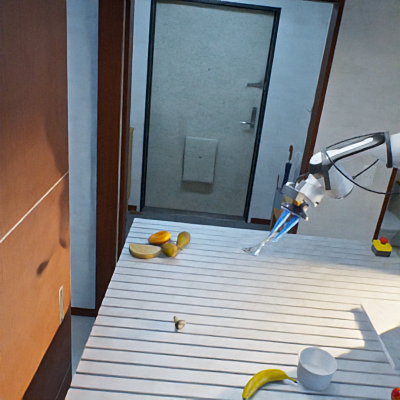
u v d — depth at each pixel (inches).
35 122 40.41
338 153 54.96
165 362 50.29
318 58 149.81
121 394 45.41
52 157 46.12
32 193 41.52
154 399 45.28
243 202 176.20
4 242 36.39
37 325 46.97
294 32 146.72
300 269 73.39
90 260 104.58
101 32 82.59
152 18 145.41
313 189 59.66
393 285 71.85
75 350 99.22
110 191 95.03
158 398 45.45
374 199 97.58
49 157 45.20
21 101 36.83
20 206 38.96
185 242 75.51
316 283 69.82
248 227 169.95
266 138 160.83
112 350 51.59
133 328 55.35
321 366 51.79
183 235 75.81
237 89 159.06
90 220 100.49
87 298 108.79
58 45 44.38
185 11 149.25
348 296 67.70
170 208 177.63
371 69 86.88
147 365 49.82
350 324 60.79
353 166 94.68
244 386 48.28
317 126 91.18
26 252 41.57
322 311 62.92
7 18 32.77
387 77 87.43
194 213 176.31
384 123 90.99
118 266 68.30
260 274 70.51
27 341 44.39
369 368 53.04
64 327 57.95
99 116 88.75
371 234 100.94
